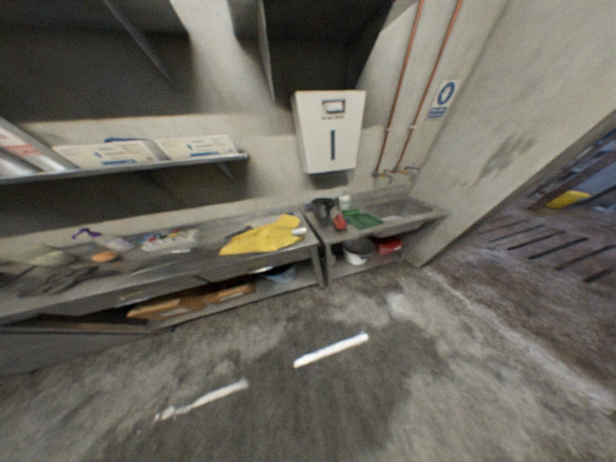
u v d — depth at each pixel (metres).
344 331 1.004
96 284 0.546
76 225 0.657
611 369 0.767
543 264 1.346
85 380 0.883
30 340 0.640
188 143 0.449
